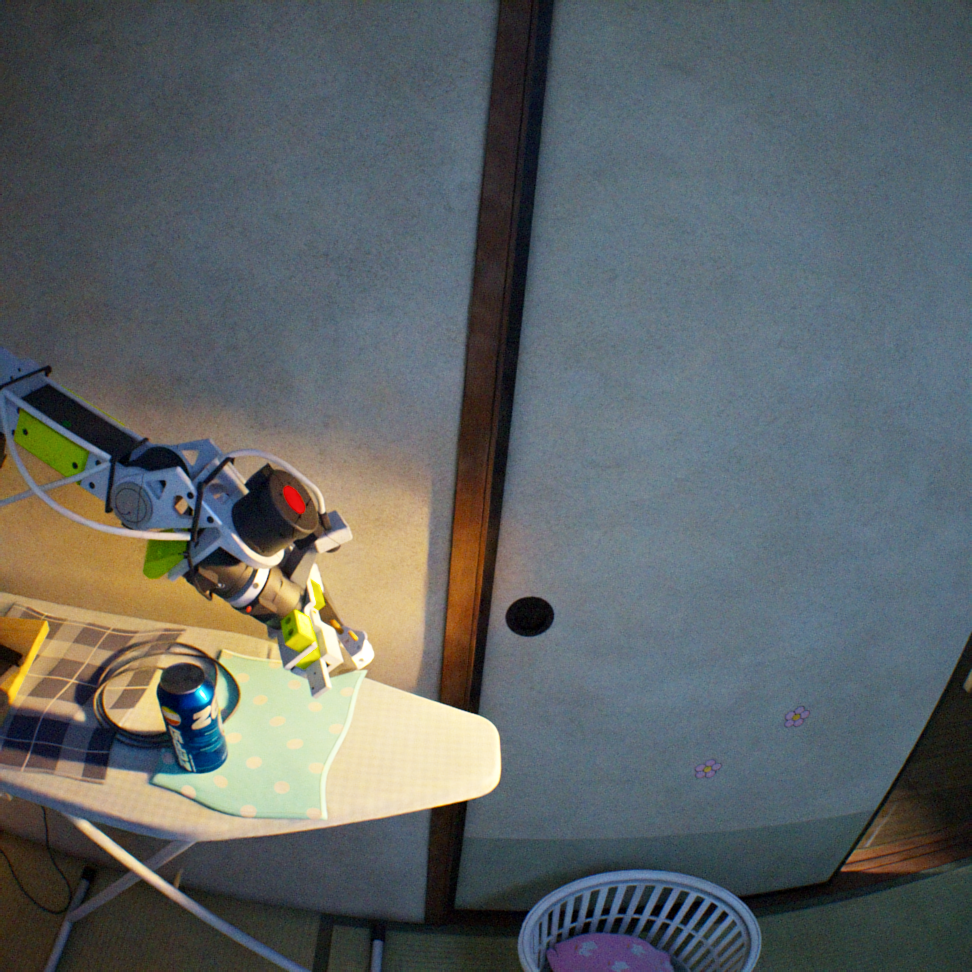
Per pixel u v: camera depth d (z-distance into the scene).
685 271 0.796
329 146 0.702
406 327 0.785
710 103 0.714
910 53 0.667
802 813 1.192
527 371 0.842
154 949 1.043
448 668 0.958
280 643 0.627
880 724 1.103
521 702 1.038
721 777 1.127
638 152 0.741
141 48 0.638
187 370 0.797
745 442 0.881
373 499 0.866
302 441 0.835
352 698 0.803
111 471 0.525
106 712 0.697
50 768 0.596
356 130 0.697
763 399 0.858
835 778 1.155
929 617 1.009
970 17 0.630
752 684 1.041
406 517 0.876
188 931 1.112
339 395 0.814
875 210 0.758
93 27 0.618
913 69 0.676
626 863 1.220
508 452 0.881
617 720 1.058
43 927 0.994
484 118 0.695
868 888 1.291
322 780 0.671
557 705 1.042
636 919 1.276
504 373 0.842
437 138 0.703
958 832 1.411
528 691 1.029
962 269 0.783
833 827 1.224
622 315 0.817
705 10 0.666
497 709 1.042
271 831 0.613
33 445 0.520
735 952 1.169
